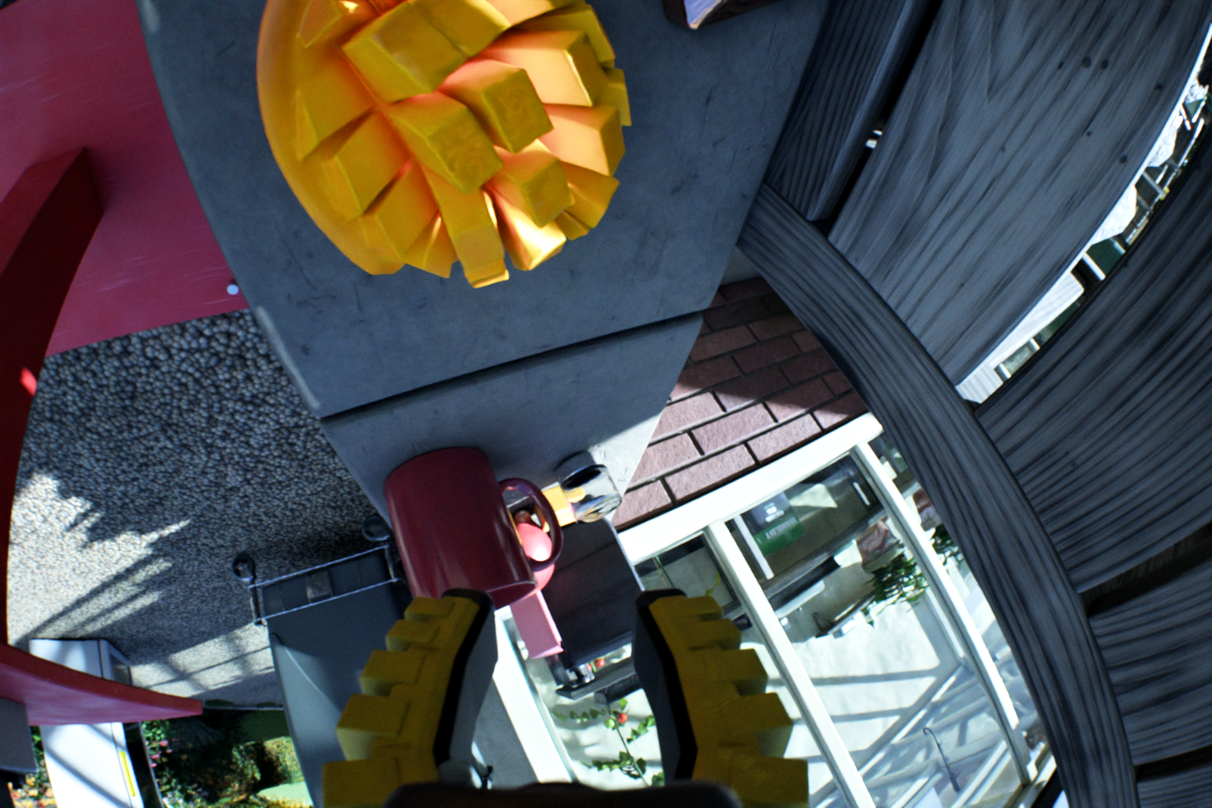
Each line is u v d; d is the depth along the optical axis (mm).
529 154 100
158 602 1153
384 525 1300
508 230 131
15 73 149
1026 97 95
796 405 1102
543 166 98
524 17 81
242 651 1941
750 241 262
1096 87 68
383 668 76
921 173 150
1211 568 53
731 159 201
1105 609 101
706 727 65
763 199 241
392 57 66
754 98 175
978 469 161
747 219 258
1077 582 115
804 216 219
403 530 275
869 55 147
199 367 633
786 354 1195
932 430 182
